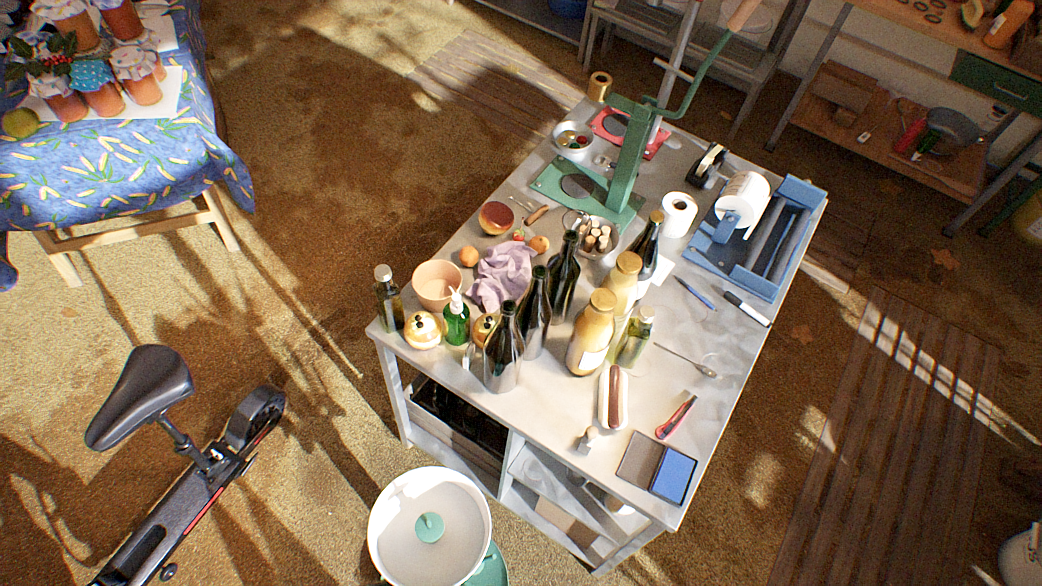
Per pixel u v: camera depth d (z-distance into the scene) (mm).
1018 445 2228
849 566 1934
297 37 3232
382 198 2642
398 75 3120
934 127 2863
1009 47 2223
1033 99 2213
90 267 2321
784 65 3413
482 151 2857
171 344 2170
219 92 2939
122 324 2198
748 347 1411
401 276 2421
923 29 2265
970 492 2109
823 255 2684
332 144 2801
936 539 2005
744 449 2132
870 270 2650
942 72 2981
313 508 1899
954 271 2691
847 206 2863
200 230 2465
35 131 1665
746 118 3147
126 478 1897
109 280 2296
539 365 1339
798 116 2865
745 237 1531
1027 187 2578
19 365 2073
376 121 2912
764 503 2029
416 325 1289
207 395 2076
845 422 2231
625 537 1490
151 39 1737
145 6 2029
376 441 2038
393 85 3072
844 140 2796
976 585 1929
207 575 1765
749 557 1926
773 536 1970
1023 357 2457
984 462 2178
